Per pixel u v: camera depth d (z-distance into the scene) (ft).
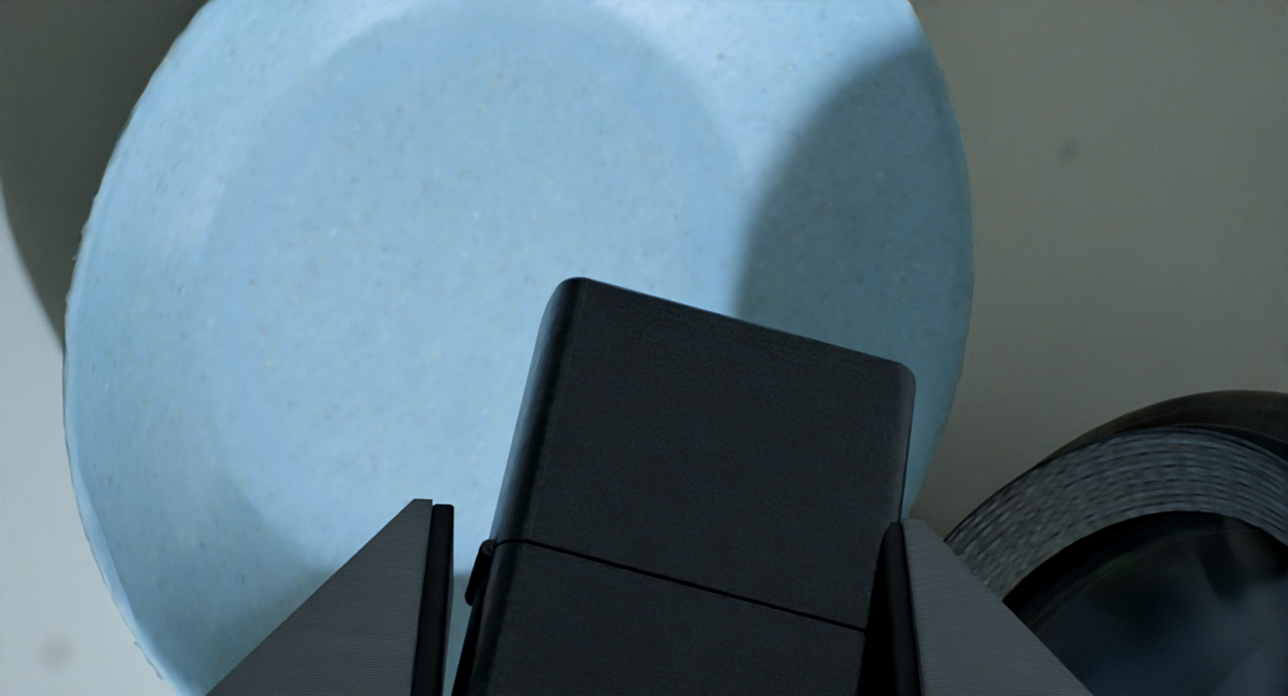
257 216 1.116
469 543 1.203
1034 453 1.358
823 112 1.204
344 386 1.154
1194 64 1.342
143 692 1.162
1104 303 1.354
